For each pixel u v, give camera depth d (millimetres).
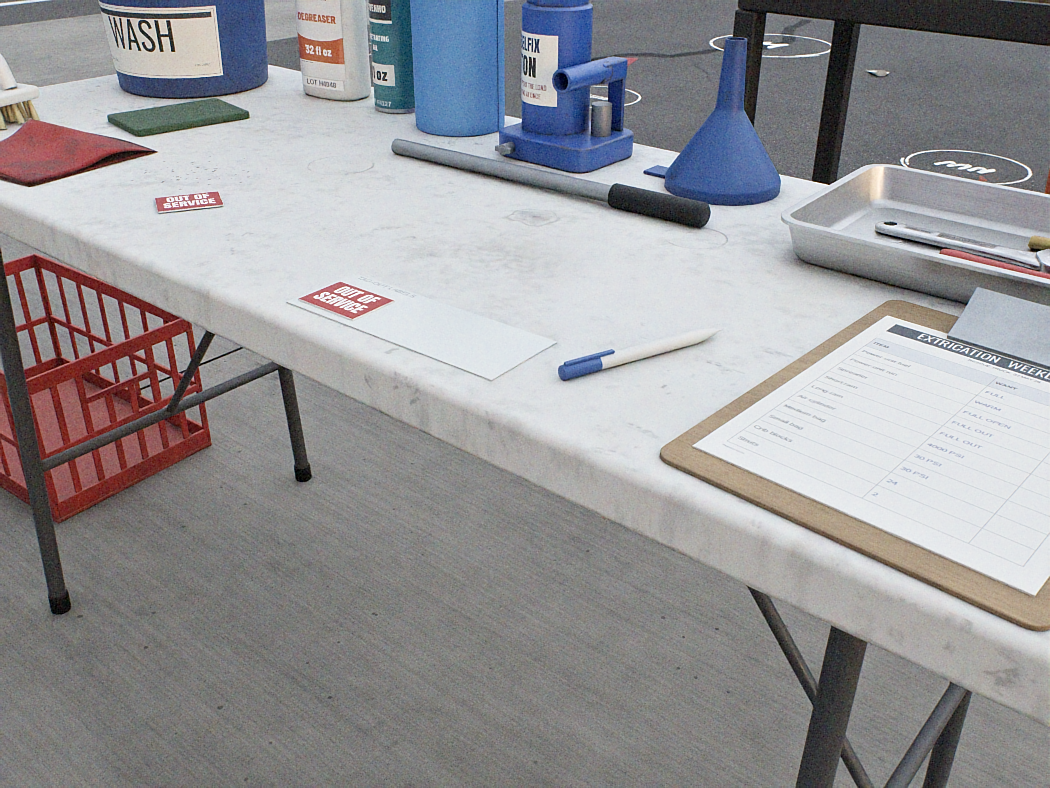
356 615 1579
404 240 929
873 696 1438
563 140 1126
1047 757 1345
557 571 1676
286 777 1309
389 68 1312
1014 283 770
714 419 643
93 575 1659
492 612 1587
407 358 722
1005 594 497
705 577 1665
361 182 1080
